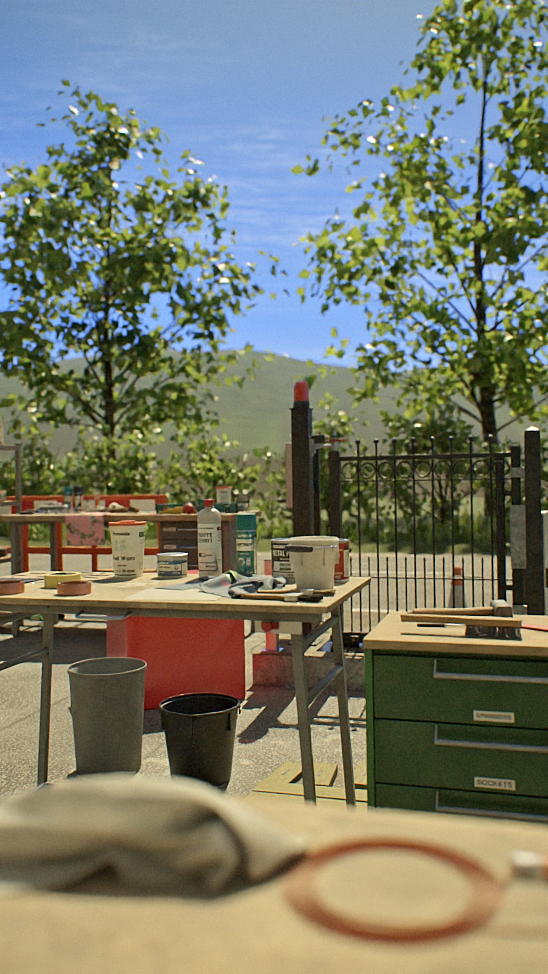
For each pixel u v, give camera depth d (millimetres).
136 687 3126
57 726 3775
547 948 537
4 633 6147
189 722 2949
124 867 646
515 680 1869
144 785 678
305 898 607
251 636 5861
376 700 1997
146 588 2380
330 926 566
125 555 2652
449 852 673
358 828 726
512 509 4329
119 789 687
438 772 1956
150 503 6568
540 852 674
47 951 544
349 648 4550
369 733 2003
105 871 654
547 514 5270
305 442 4671
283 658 4420
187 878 640
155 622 4024
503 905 592
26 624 6523
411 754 1974
